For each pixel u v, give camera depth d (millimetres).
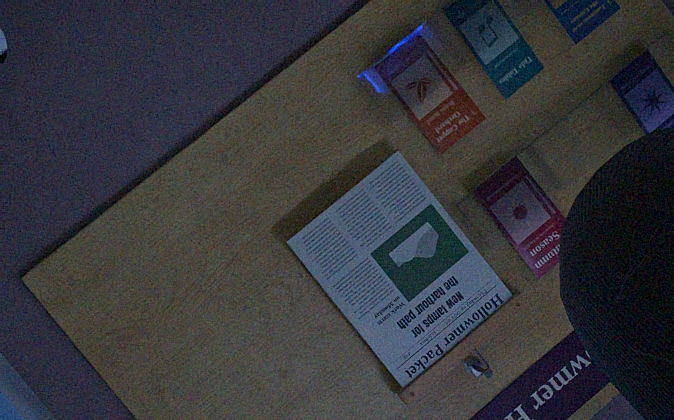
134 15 2818
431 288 2820
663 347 113
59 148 2788
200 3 2839
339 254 2793
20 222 2772
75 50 2799
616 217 118
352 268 2796
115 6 2814
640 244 115
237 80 2844
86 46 2802
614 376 121
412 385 2800
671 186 116
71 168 2790
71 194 2788
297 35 2866
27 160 2778
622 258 116
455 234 2830
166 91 2823
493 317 2830
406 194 2817
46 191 2781
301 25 2868
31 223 2775
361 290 2798
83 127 2796
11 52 2781
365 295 2799
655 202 116
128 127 2809
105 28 2809
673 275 113
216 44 2841
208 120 2833
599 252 118
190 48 2833
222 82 2840
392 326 2805
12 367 2897
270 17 2859
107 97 2805
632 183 118
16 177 2774
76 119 2794
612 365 119
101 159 2799
